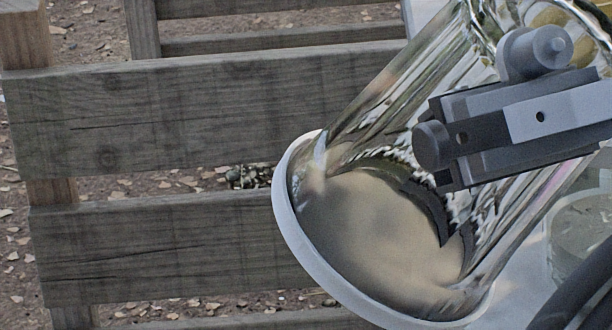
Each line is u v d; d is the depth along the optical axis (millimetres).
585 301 295
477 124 429
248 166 2675
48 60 1680
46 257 1764
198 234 1755
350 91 1674
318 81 1668
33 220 1741
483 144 428
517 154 434
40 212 1741
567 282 295
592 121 432
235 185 2650
